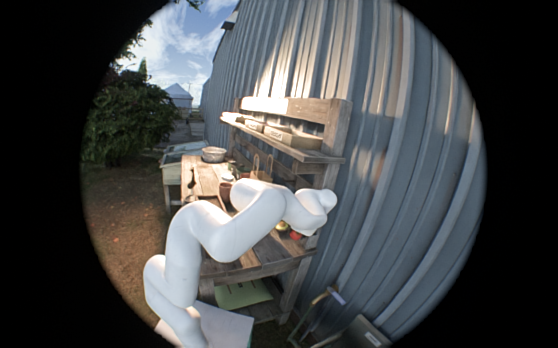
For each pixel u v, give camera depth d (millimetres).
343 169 879
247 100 1779
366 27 665
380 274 659
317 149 834
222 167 1860
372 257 709
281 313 1084
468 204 376
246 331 550
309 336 1026
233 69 2797
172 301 306
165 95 3093
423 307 440
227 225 311
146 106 2805
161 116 3180
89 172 2611
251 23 2143
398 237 610
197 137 7720
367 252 735
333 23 842
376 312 634
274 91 1494
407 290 509
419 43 464
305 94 1127
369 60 693
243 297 1094
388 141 660
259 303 1143
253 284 1215
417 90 524
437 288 416
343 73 840
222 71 3598
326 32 910
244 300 1080
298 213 510
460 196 389
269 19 1546
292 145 767
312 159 677
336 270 894
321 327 951
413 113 553
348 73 779
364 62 719
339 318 824
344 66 829
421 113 524
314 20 986
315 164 752
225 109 3107
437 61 421
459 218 401
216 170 1750
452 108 411
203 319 554
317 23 968
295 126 1224
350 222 830
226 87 3150
